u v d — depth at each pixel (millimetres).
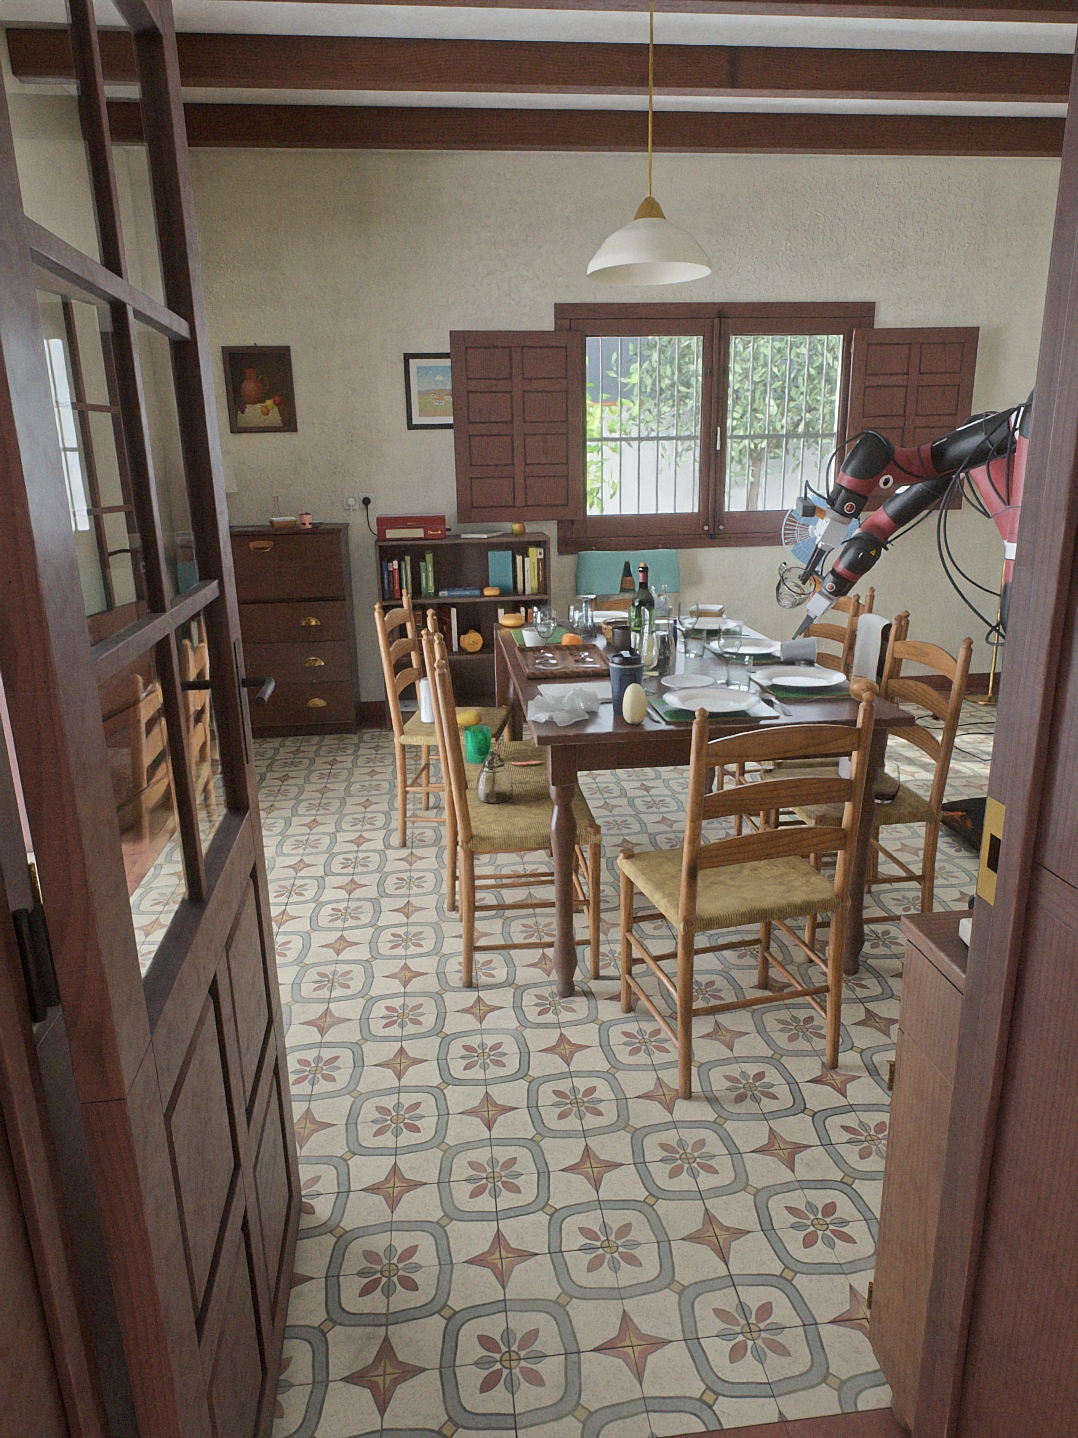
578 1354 1507
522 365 4832
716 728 2264
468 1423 1403
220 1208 1159
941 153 4307
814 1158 1915
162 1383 908
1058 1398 753
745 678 2736
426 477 5011
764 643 3125
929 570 5463
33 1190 732
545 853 3416
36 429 707
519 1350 1516
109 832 819
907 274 5002
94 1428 823
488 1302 1604
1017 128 4269
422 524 4749
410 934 2853
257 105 3917
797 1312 1573
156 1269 878
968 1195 851
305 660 4793
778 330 4984
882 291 5012
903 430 5140
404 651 3566
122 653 912
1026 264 5056
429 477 5013
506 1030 2365
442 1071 2211
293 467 4924
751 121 4140
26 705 720
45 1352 763
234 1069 1276
